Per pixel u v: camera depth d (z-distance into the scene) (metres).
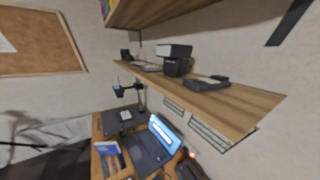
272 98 0.184
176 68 0.265
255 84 0.240
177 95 0.182
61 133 1.021
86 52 0.818
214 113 0.132
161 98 0.703
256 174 0.302
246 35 0.228
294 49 0.179
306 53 0.170
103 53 0.883
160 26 0.477
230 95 0.190
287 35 0.179
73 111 1.044
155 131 0.696
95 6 0.697
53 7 0.611
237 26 0.236
